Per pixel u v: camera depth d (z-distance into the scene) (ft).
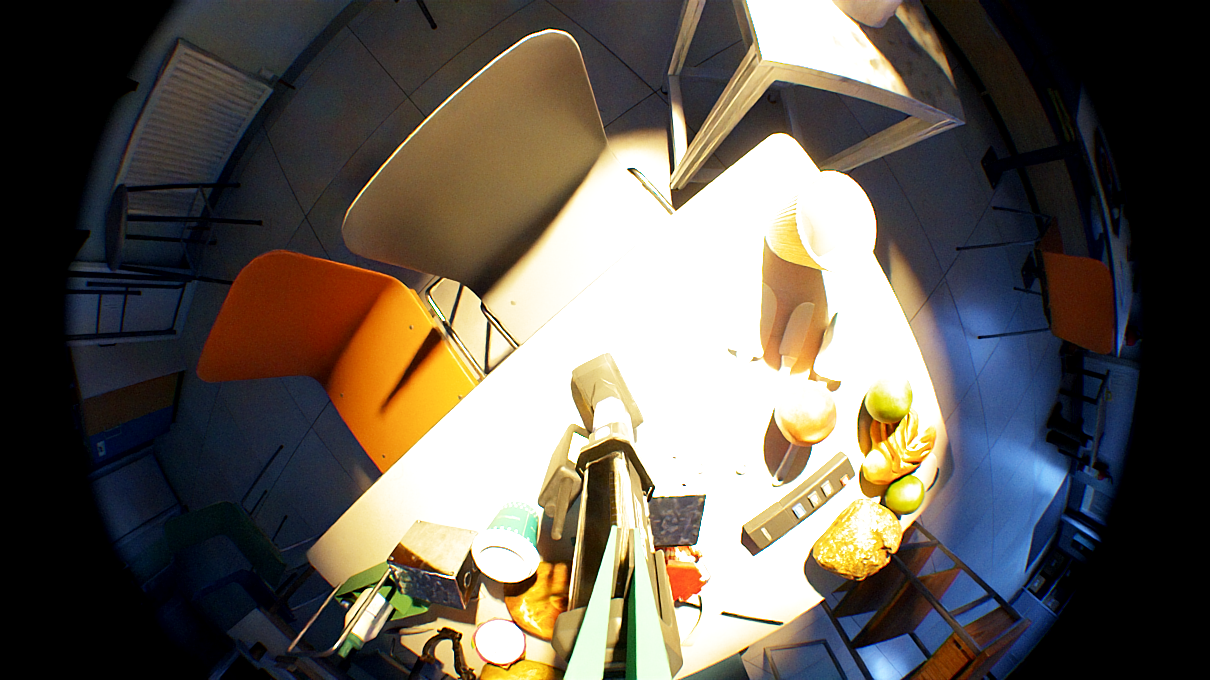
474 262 2.159
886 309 1.357
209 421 4.208
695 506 1.108
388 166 1.084
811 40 1.102
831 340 1.337
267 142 3.531
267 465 3.672
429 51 3.408
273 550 2.868
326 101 3.474
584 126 1.760
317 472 4.194
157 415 3.450
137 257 2.370
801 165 1.286
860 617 4.547
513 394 1.426
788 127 3.149
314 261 1.516
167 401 3.682
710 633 1.619
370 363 2.433
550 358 1.405
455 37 3.384
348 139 3.566
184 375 4.106
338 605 4.685
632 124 3.548
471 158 1.403
